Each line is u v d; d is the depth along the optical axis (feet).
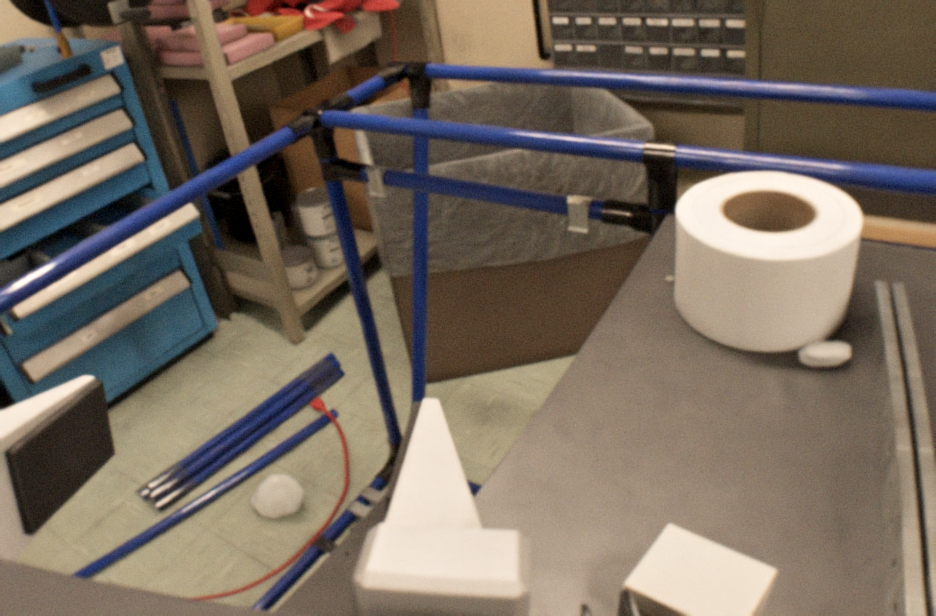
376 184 3.546
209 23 5.534
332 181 3.773
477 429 5.291
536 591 1.320
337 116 3.543
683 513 1.409
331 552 3.963
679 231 1.957
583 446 1.665
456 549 0.249
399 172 3.481
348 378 6.152
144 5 5.151
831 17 4.050
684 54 5.893
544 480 1.595
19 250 5.882
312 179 7.970
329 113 3.586
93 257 2.715
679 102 6.102
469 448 5.125
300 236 7.653
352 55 9.055
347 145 7.378
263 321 7.203
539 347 5.776
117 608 0.225
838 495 1.323
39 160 5.364
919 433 1.259
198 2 5.431
